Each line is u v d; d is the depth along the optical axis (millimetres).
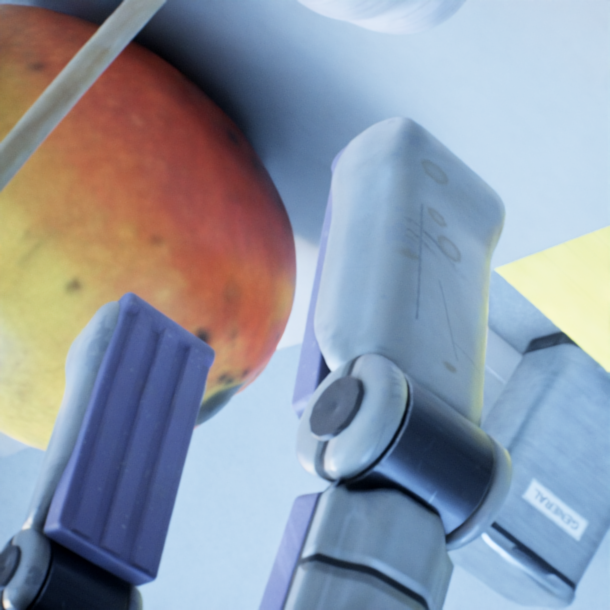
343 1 201
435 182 130
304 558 103
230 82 355
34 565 138
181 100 328
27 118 234
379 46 302
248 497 2329
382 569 104
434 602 109
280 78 339
